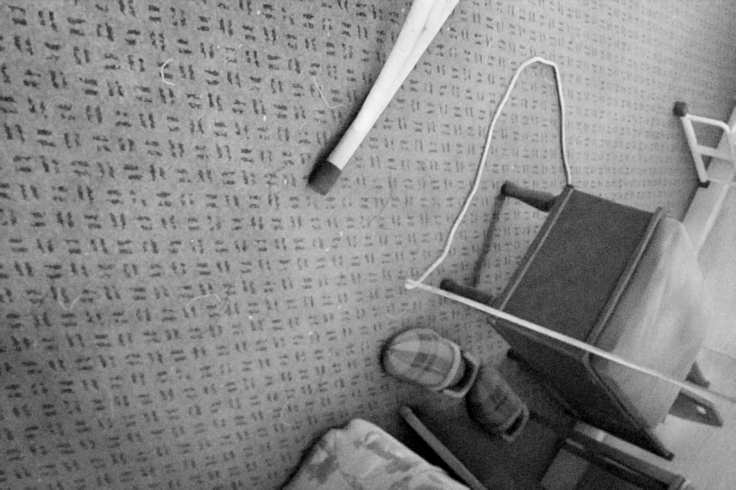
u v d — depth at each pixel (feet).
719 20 6.744
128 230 2.782
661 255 3.650
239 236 3.170
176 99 2.882
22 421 2.489
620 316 3.509
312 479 3.444
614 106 5.421
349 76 3.521
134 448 2.863
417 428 3.948
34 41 2.448
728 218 6.623
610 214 3.963
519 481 3.641
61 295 2.593
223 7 2.990
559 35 4.757
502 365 4.841
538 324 3.688
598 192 5.433
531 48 4.550
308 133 3.384
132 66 2.731
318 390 3.620
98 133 2.657
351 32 3.497
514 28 4.399
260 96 3.171
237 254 3.172
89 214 2.657
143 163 2.805
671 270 3.674
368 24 3.567
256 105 3.162
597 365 3.416
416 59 3.695
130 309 2.813
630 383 3.575
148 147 2.814
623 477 5.181
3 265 2.421
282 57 3.231
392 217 3.852
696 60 6.450
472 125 4.230
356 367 3.802
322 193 3.360
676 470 5.214
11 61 2.395
